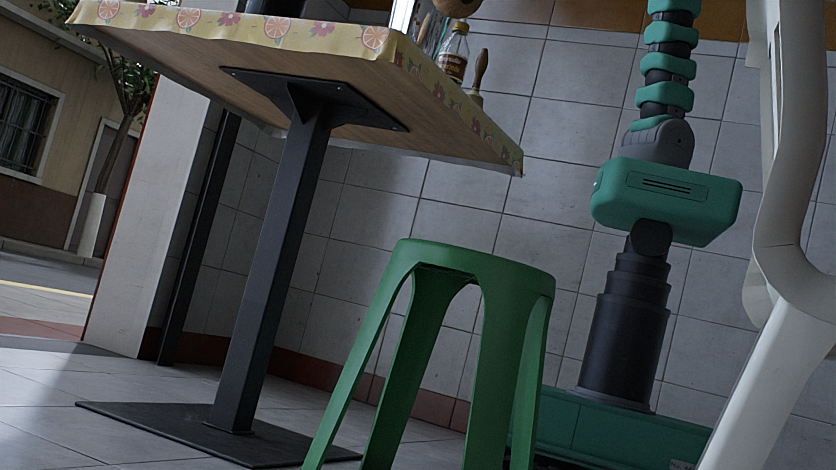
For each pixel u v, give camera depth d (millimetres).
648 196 1750
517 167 1911
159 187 2617
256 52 1547
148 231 2602
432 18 1919
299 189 1734
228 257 2829
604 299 1875
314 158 1761
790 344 738
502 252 2799
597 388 1832
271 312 1727
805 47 796
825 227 2445
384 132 1957
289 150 1756
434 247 1415
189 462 1392
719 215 1724
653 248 1853
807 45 796
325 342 2986
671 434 1740
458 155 2004
